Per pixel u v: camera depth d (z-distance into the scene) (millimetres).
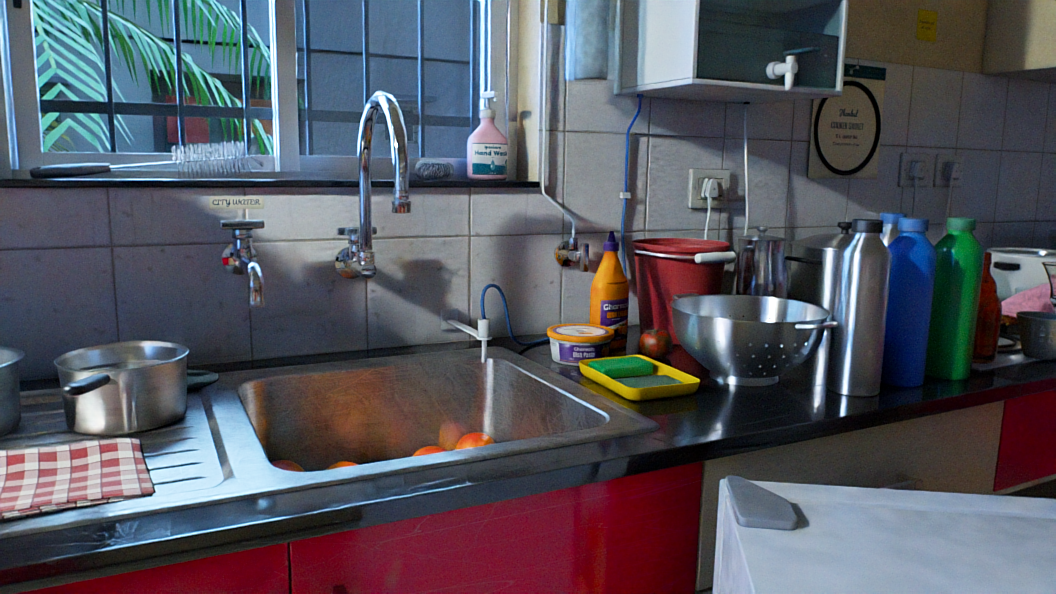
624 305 1415
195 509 730
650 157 1595
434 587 820
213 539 688
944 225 2021
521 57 1517
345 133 1407
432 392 1307
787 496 789
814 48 1296
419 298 1416
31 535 671
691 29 1305
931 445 1171
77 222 1151
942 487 1202
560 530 882
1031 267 1863
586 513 895
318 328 1340
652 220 1621
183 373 992
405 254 1390
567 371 1256
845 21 1452
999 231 2166
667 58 1368
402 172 1051
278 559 738
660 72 1389
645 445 920
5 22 1201
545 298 1535
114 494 742
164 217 1204
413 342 1424
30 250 1129
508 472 833
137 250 1194
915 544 688
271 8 1342
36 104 1230
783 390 1162
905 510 758
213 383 1147
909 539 697
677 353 1391
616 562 927
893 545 685
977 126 2052
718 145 1669
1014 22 1945
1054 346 1345
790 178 1777
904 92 1904
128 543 661
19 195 1112
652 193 1611
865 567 646
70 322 1167
